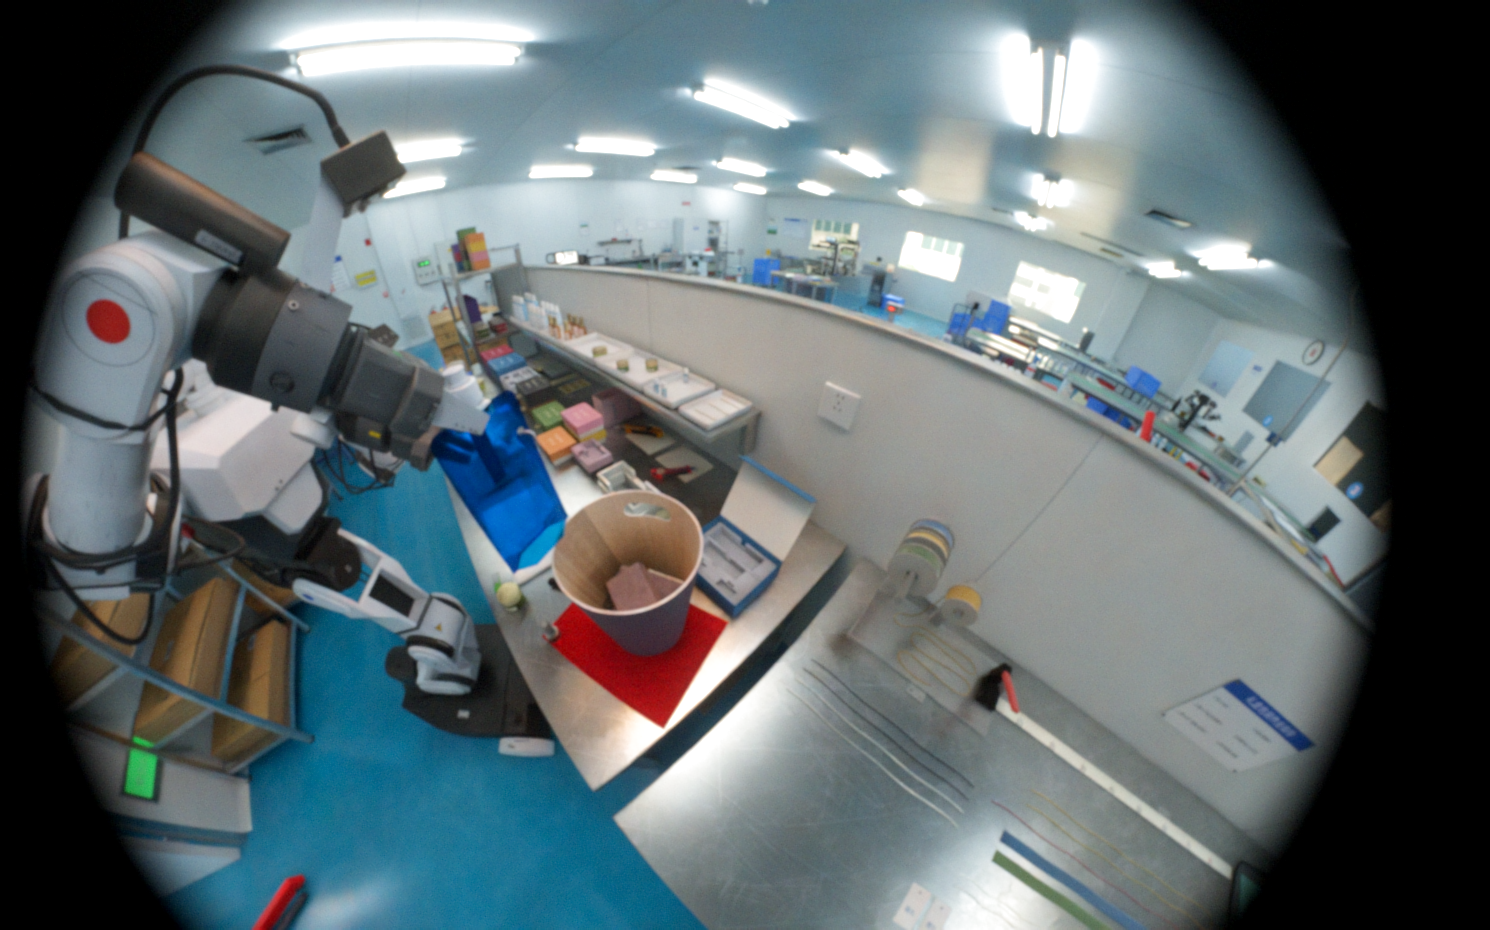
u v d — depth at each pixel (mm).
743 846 365
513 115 1898
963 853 309
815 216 8270
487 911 537
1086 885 196
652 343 1059
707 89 1776
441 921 469
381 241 3655
